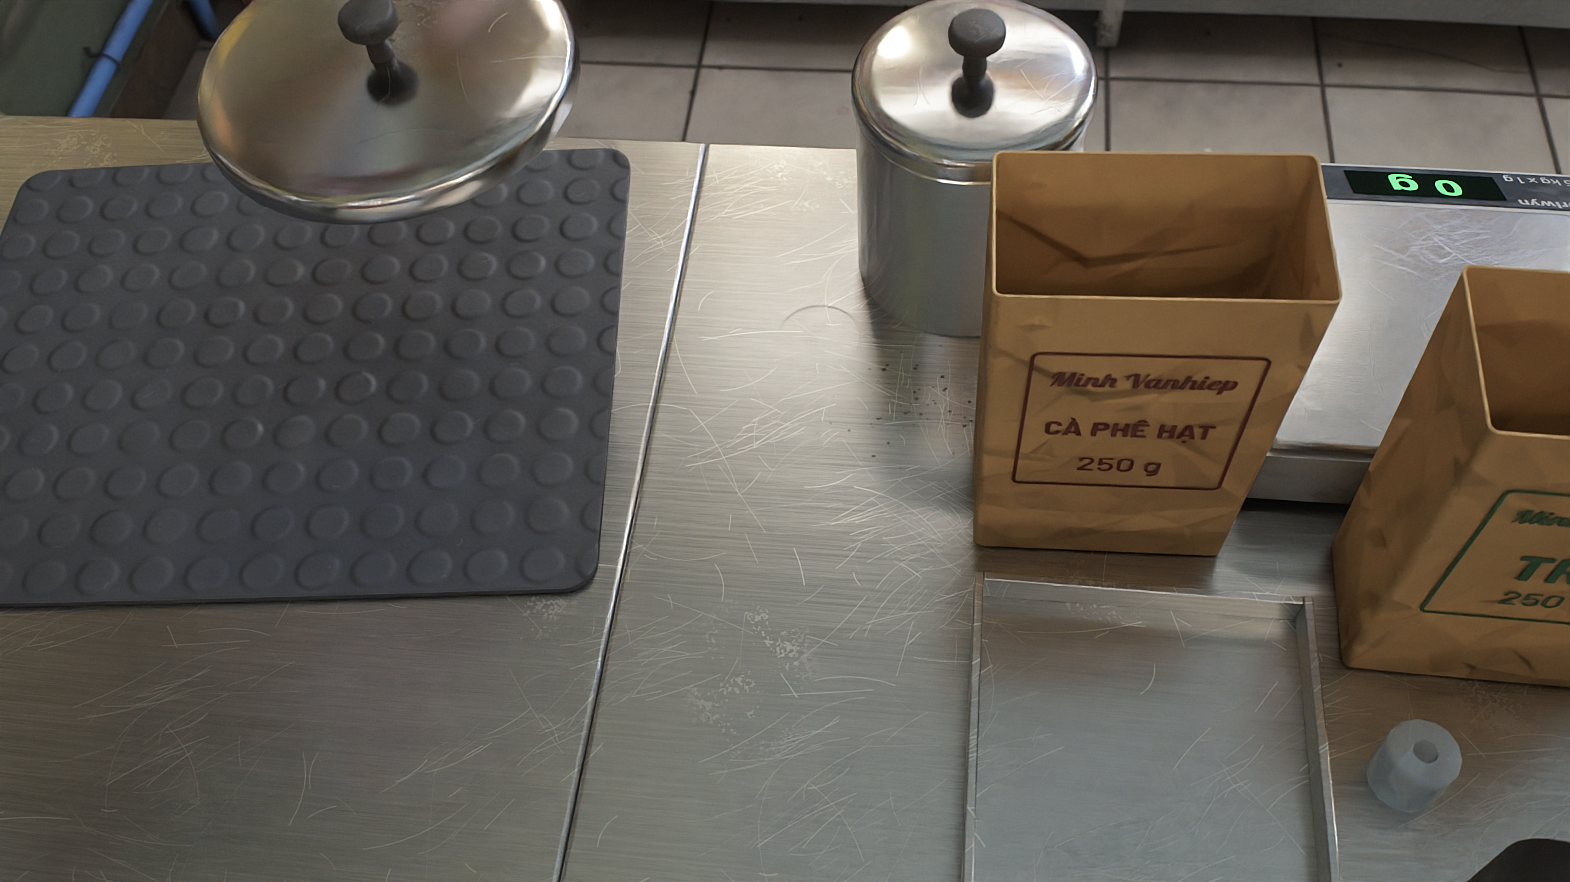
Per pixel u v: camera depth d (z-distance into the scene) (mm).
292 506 691
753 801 600
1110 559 653
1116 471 593
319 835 604
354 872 594
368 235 786
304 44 645
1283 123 1974
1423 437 524
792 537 669
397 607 662
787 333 737
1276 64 2038
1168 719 584
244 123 620
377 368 734
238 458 708
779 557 664
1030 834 561
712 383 722
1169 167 537
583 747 619
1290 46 2057
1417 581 544
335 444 710
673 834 594
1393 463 560
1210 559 650
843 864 583
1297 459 629
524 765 615
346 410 721
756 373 724
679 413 713
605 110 2072
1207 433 562
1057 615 613
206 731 633
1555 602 544
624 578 663
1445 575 536
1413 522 530
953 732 611
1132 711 587
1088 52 654
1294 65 2035
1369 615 580
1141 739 580
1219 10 1983
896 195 660
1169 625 607
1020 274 593
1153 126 1986
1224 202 550
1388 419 627
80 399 735
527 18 647
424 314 753
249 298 766
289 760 623
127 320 762
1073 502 618
